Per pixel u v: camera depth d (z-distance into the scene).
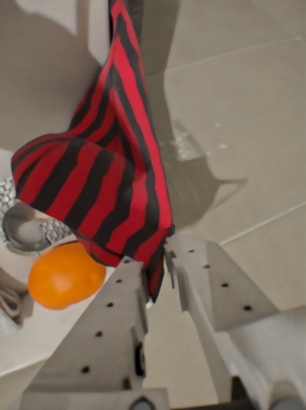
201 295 0.080
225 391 0.066
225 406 0.051
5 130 0.147
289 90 0.514
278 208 0.407
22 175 0.101
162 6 0.618
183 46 0.554
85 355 0.068
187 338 0.331
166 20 0.592
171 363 0.319
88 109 0.143
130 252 0.103
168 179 0.422
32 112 0.146
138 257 0.101
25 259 0.266
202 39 0.567
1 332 0.276
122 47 0.117
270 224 0.397
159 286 0.107
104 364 0.065
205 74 0.521
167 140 0.453
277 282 0.362
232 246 0.381
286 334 0.054
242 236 0.388
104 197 0.105
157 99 0.490
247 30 0.591
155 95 0.494
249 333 0.055
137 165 0.126
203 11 0.616
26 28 0.111
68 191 0.102
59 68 0.133
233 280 0.083
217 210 0.403
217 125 0.470
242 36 0.580
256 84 0.516
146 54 0.540
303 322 0.055
